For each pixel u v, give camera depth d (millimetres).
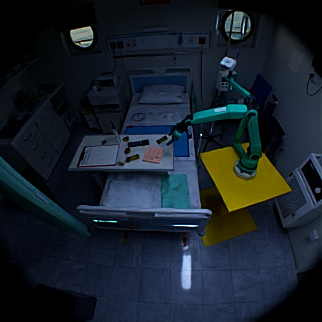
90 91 2284
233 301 1343
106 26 1893
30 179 1960
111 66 2317
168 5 1700
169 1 1662
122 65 2305
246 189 1152
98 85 2388
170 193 1368
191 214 1068
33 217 1969
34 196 843
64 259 1649
